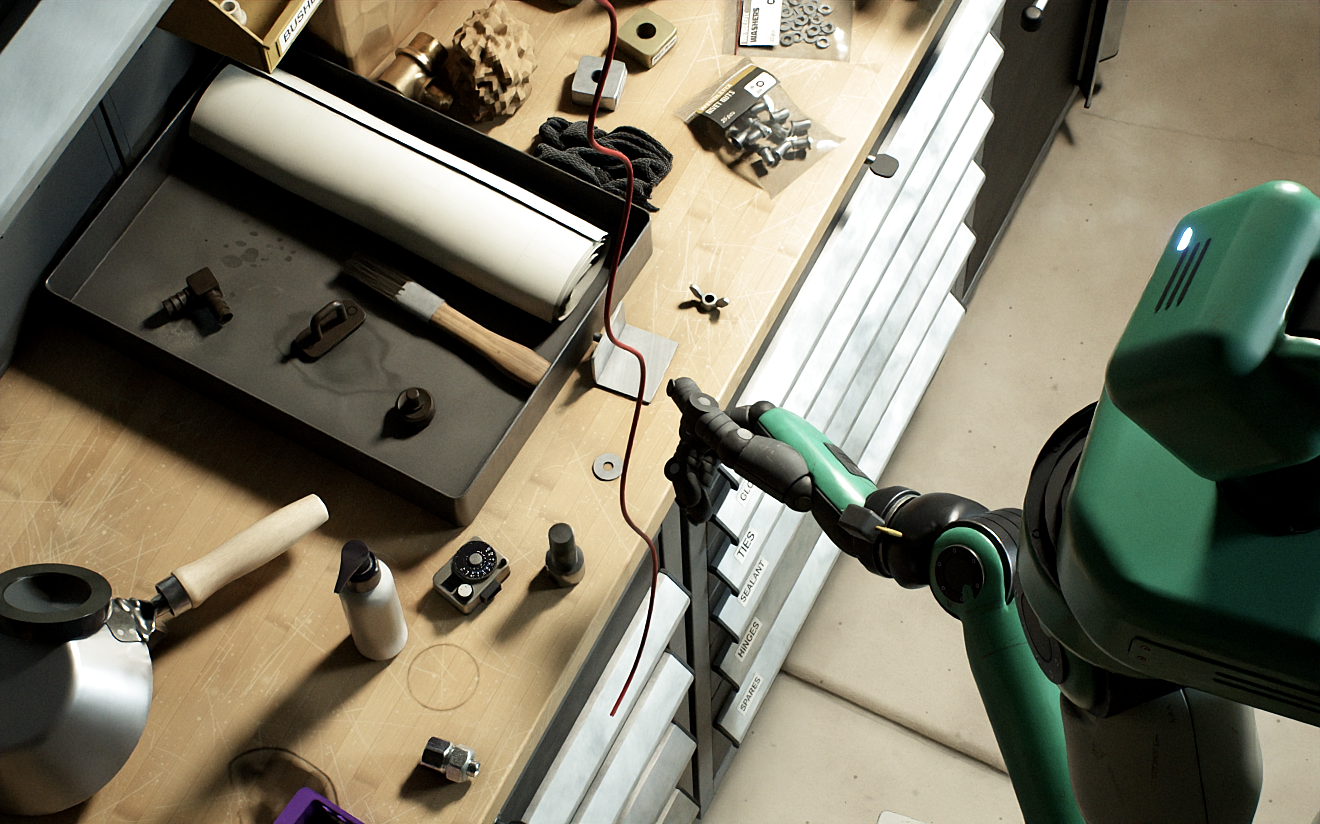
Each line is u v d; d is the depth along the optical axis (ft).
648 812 8.053
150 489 6.725
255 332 6.927
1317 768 9.540
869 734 9.660
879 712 9.700
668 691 7.631
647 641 7.101
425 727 6.388
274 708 6.425
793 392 7.650
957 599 5.782
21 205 2.947
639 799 8.029
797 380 7.363
